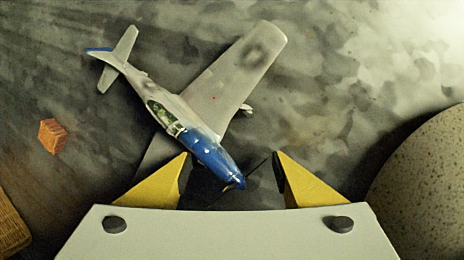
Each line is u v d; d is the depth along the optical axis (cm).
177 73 17.8
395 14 11.4
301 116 15.5
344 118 14.5
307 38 14.0
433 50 11.0
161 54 17.8
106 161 23.0
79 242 5.6
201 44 16.6
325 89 14.5
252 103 16.4
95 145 23.0
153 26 17.5
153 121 19.7
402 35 11.7
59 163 26.5
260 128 16.7
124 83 19.7
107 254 5.3
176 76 17.9
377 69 12.9
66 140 24.7
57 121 24.5
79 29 20.1
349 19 12.7
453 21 9.7
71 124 23.6
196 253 5.5
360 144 14.5
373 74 13.1
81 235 5.9
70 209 28.6
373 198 12.7
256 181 17.8
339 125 14.7
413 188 10.1
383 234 5.2
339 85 14.1
